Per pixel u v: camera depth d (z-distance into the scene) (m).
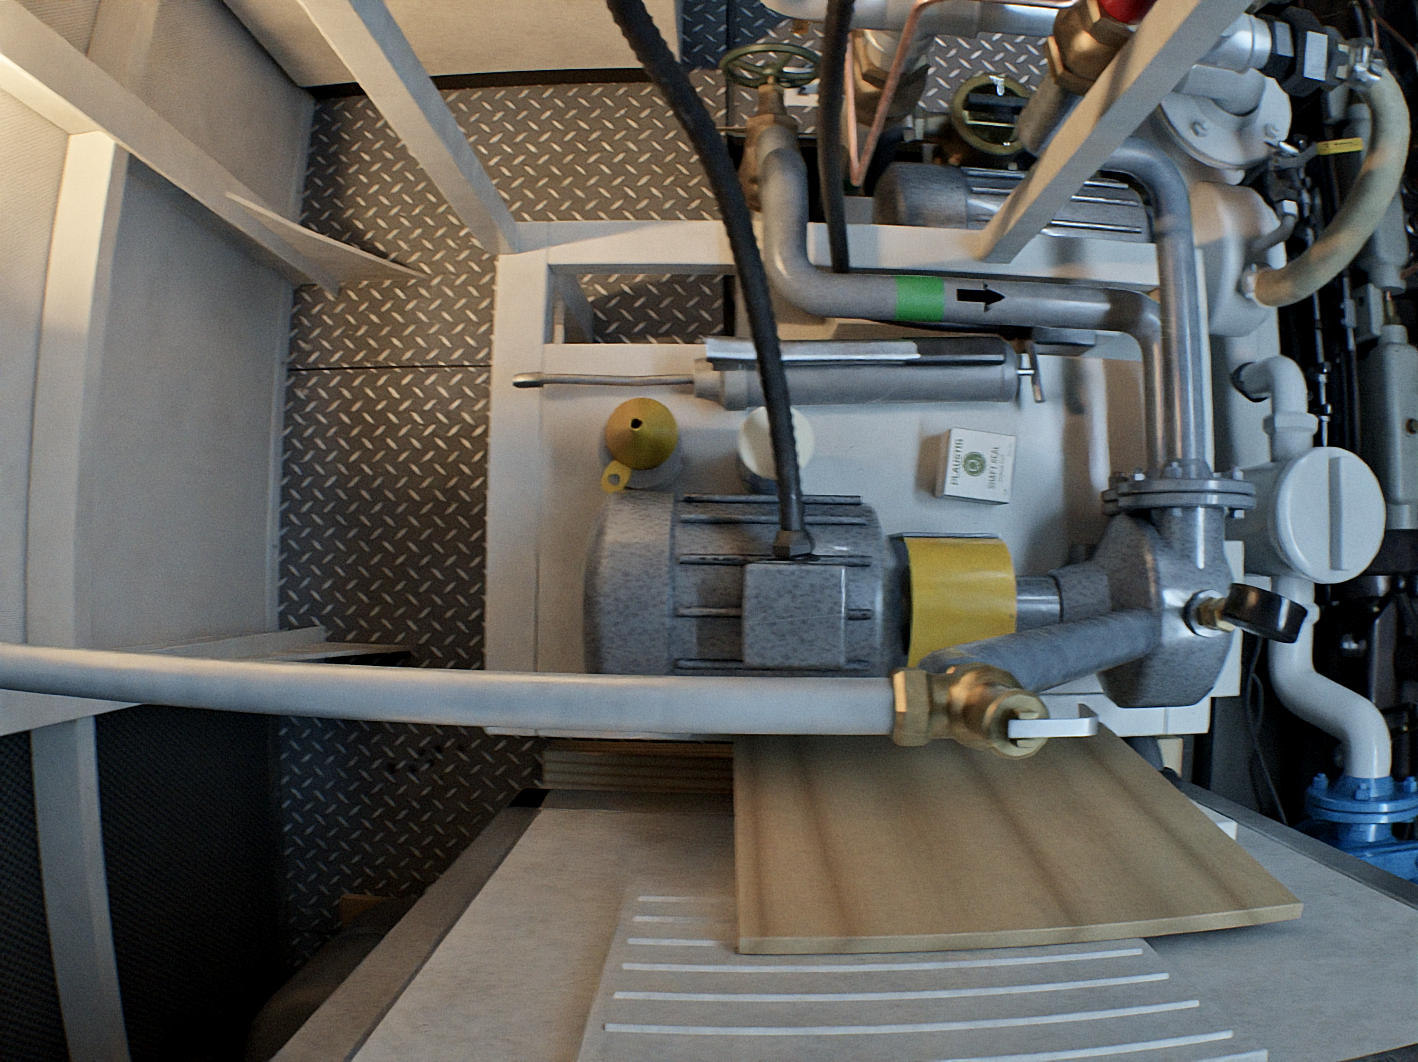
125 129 0.846
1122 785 0.860
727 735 1.053
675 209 1.476
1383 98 0.817
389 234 1.480
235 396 1.307
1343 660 1.460
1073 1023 0.492
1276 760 1.795
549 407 1.066
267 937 1.364
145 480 1.077
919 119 1.239
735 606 0.858
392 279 1.471
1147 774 0.883
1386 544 1.443
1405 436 1.349
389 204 1.481
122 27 0.859
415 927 0.668
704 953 0.619
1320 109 1.473
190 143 0.979
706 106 1.481
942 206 1.118
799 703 0.509
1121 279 1.064
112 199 0.866
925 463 1.060
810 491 1.060
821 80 0.691
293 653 1.256
